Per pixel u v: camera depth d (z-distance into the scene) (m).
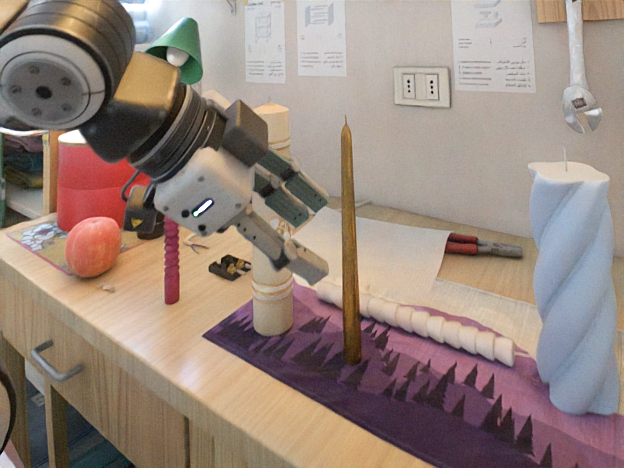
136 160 0.295
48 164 0.961
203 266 0.686
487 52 0.804
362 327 0.525
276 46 1.109
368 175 0.938
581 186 0.400
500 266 0.658
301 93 1.056
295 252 0.335
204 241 0.774
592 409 0.386
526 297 0.576
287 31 1.091
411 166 0.882
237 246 0.751
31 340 0.699
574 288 0.395
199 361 0.477
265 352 0.487
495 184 0.786
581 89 0.662
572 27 0.678
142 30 1.342
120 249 0.751
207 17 1.273
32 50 0.234
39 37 0.235
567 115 0.670
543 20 0.736
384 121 0.922
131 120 0.267
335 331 0.520
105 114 0.265
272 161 0.381
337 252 0.714
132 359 0.493
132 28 0.298
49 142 0.964
